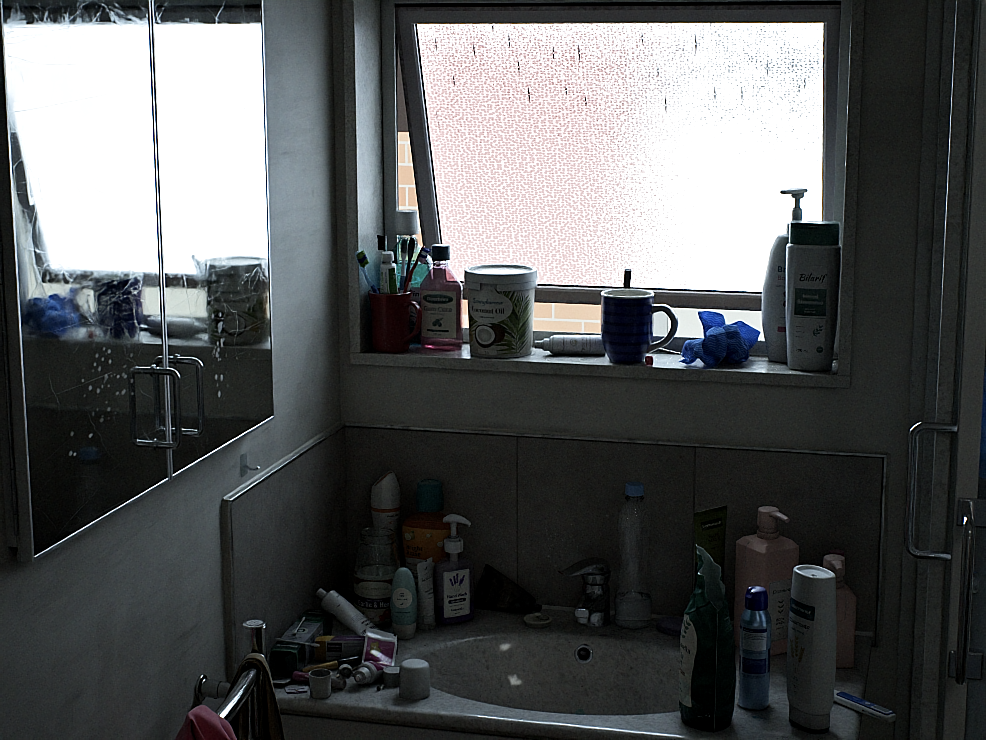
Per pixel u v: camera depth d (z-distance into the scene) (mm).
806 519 2822
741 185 3015
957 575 1864
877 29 2655
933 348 2698
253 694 2445
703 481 2854
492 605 2951
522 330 2913
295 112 2733
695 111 2965
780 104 2921
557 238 3157
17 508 1924
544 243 3169
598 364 2860
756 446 2823
